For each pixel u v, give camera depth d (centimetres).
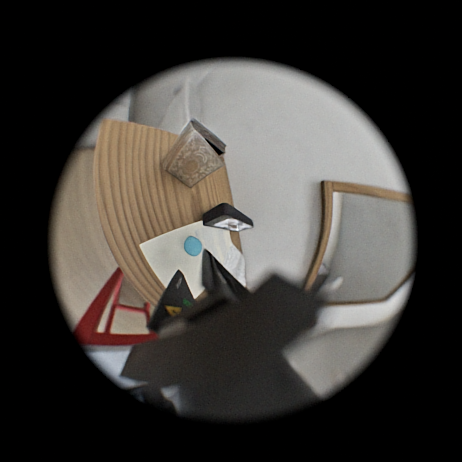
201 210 17.6
